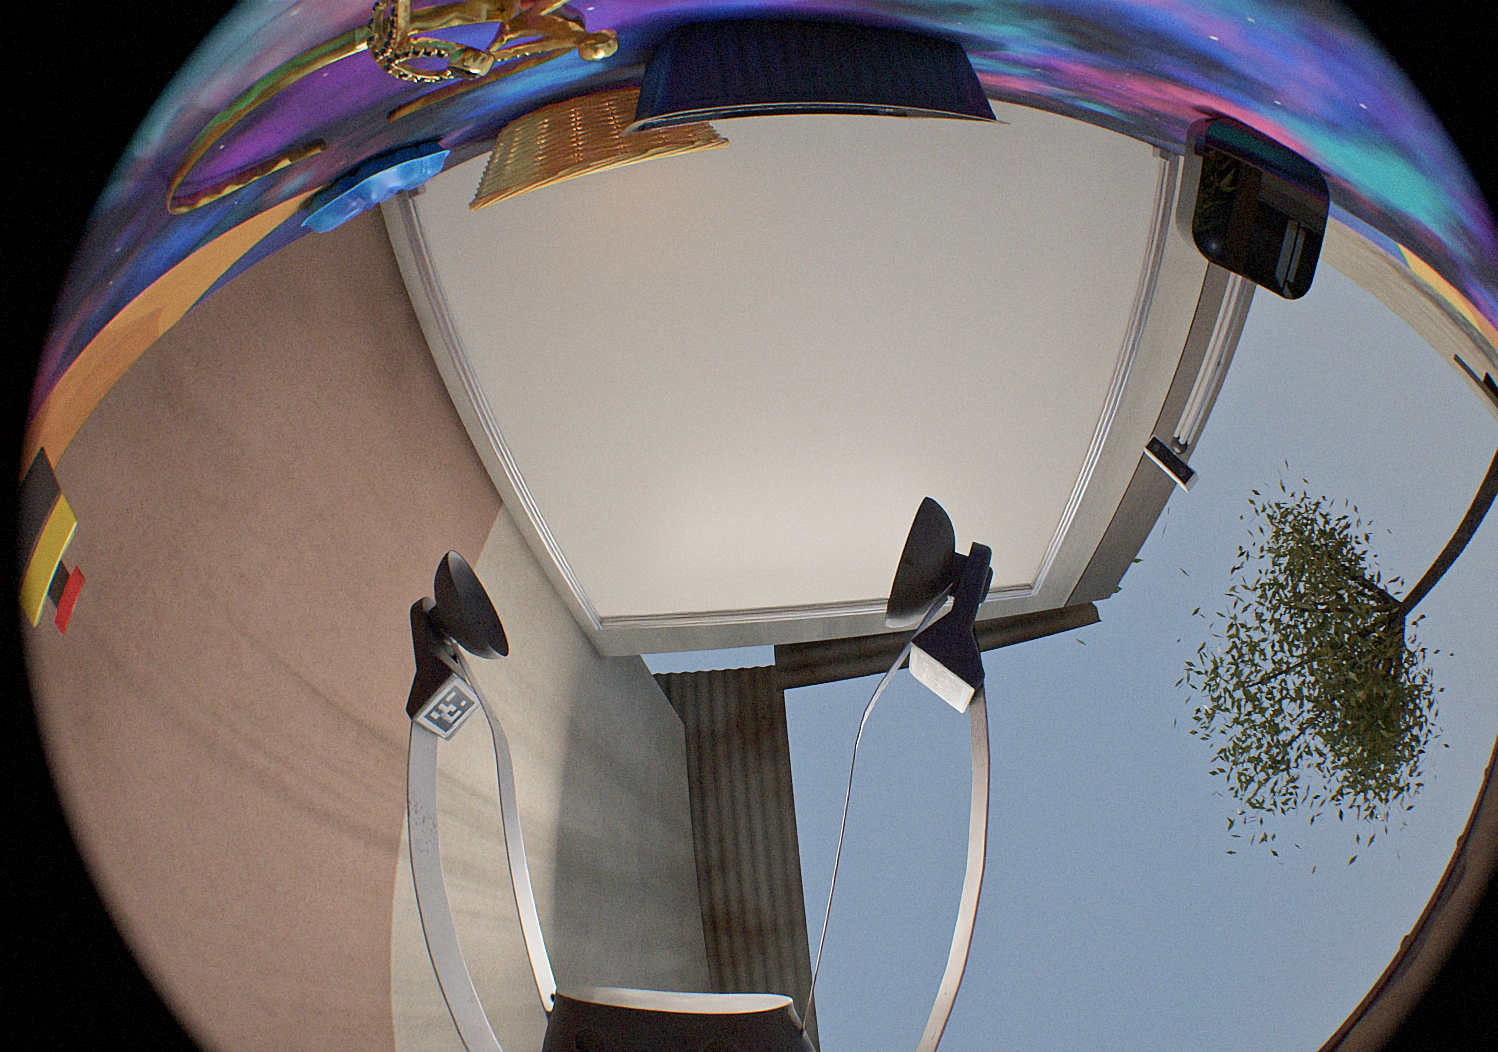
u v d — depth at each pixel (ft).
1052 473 2.693
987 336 2.051
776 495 2.742
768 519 2.877
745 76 0.454
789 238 1.712
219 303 0.638
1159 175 1.322
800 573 3.258
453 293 1.676
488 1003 1.465
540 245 1.607
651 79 0.492
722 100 0.463
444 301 1.673
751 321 1.982
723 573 3.219
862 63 0.479
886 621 0.442
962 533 3.050
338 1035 0.475
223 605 0.800
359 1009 0.681
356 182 0.489
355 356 1.500
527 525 3.147
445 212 1.386
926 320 1.998
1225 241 0.522
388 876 1.277
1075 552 3.879
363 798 1.314
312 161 0.285
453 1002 0.183
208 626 0.717
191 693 0.583
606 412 2.266
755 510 2.818
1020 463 2.632
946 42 0.484
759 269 1.807
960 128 1.341
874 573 3.300
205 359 0.642
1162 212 1.416
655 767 5.589
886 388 2.263
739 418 2.355
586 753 3.756
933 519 0.421
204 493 0.724
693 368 2.134
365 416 1.619
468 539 2.514
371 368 1.625
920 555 0.407
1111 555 3.971
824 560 3.173
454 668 0.420
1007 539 3.116
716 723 7.773
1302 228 0.390
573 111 0.772
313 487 1.305
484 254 1.579
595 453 2.443
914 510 2.879
